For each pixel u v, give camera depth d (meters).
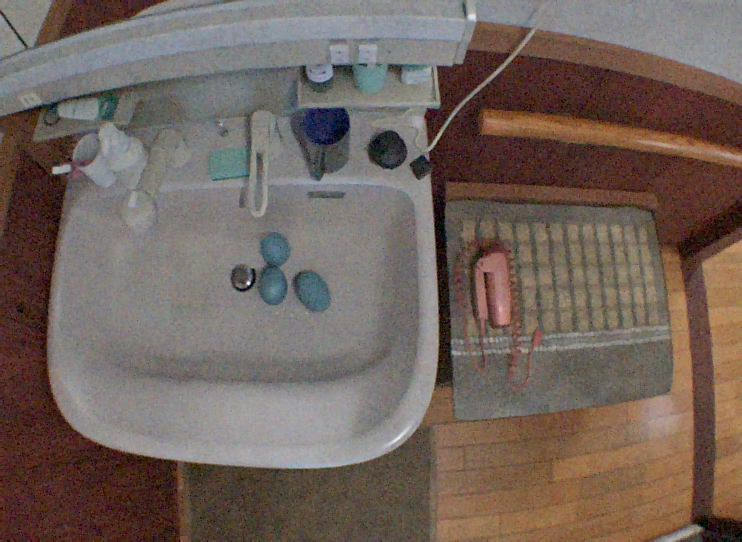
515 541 1.351
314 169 0.737
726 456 1.383
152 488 1.198
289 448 0.703
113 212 0.865
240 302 0.948
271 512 1.377
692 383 1.466
